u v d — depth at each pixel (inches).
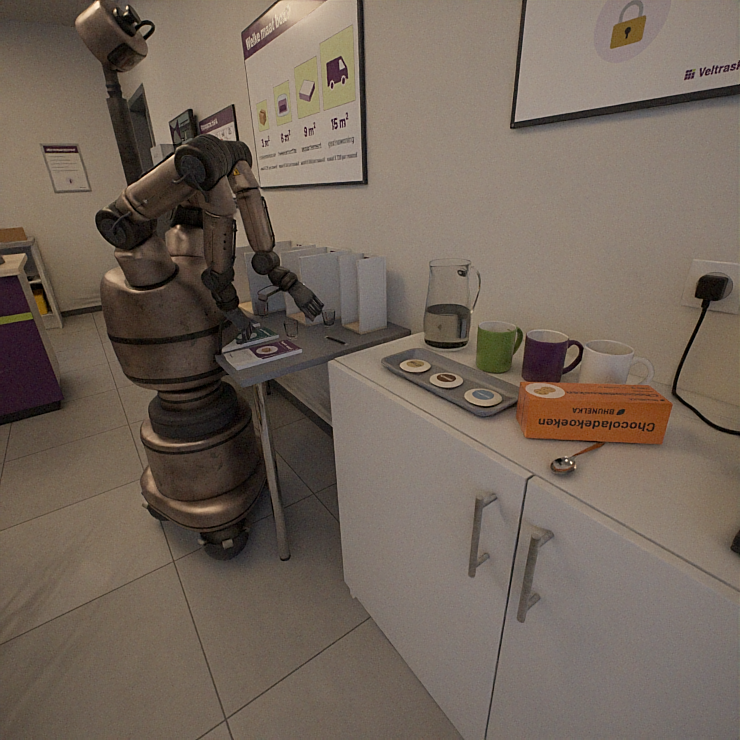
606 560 19.94
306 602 52.84
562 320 37.58
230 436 55.58
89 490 75.13
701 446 24.56
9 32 149.39
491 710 31.74
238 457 57.60
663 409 23.85
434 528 31.65
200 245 53.66
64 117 164.96
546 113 33.41
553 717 26.07
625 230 31.45
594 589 20.96
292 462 79.84
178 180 35.14
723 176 26.09
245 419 58.26
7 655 48.51
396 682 43.91
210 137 34.64
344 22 50.12
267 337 54.30
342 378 37.73
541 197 36.19
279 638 48.79
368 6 47.03
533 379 32.52
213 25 82.39
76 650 48.66
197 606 53.07
